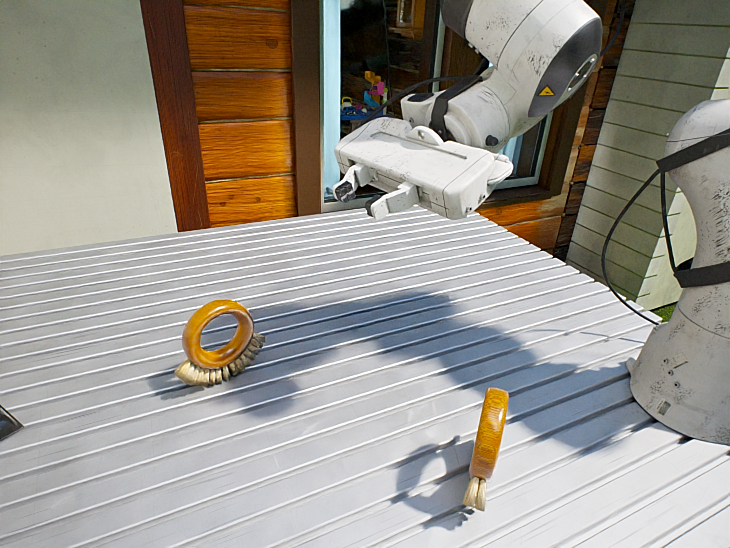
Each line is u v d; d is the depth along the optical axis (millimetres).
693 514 499
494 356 727
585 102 2369
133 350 693
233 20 1519
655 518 492
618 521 488
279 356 696
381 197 465
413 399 630
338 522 480
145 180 1610
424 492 507
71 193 1528
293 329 756
